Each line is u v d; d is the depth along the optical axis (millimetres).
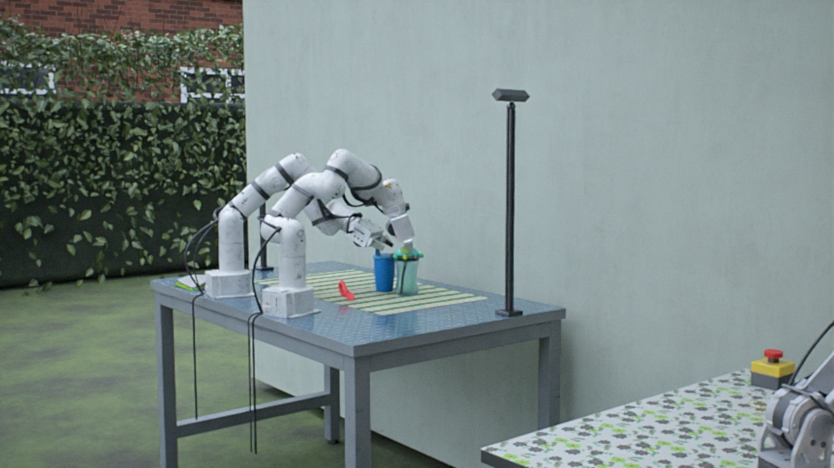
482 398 3330
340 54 3894
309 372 4288
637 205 2716
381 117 3695
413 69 3509
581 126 2866
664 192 2637
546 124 2983
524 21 3027
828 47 2228
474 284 3320
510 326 2722
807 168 2292
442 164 3413
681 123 2575
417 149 3525
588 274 2887
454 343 2604
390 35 3608
